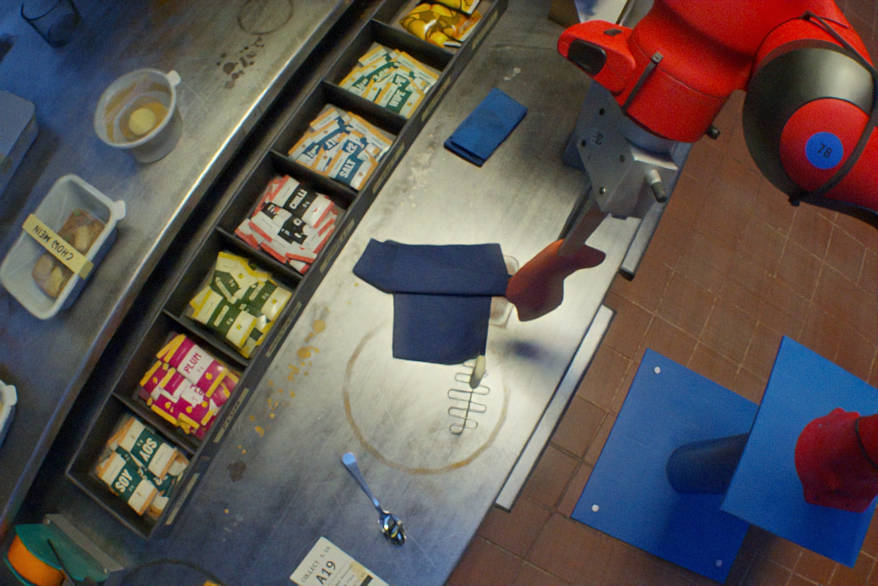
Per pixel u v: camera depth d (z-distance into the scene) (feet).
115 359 2.980
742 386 5.863
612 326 6.032
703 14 1.237
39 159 2.729
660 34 1.351
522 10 3.493
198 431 2.835
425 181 3.202
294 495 2.818
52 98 2.821
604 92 2.564
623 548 5.496
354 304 3.046
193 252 3.120
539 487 5.657
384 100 3.183
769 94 1.070
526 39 3.436
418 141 3.265
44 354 2.480
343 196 3.049
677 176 3.473
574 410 5.834
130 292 2.580
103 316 2.525
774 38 1.200
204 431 2.840
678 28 1.303
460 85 3.353
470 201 3.177
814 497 3.280
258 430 2.890
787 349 3.544
